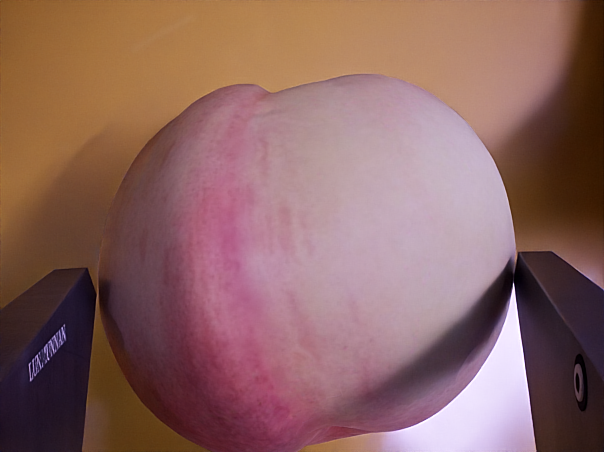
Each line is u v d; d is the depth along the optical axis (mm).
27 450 184
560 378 194
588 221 324
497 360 318
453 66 323
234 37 318
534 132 324
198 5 318
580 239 323
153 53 316
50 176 310
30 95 312
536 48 326
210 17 318
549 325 202
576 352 180
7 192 309
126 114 314
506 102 324
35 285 222
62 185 311
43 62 313
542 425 213
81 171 311
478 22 325
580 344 177
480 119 323
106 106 313
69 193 311
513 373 318
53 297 213
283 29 320
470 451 315
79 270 232
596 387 167
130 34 316
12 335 192
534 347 218
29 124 311
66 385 212
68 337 215
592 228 324
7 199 309
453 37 324
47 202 310
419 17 324
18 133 311
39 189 310
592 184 325
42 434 193
